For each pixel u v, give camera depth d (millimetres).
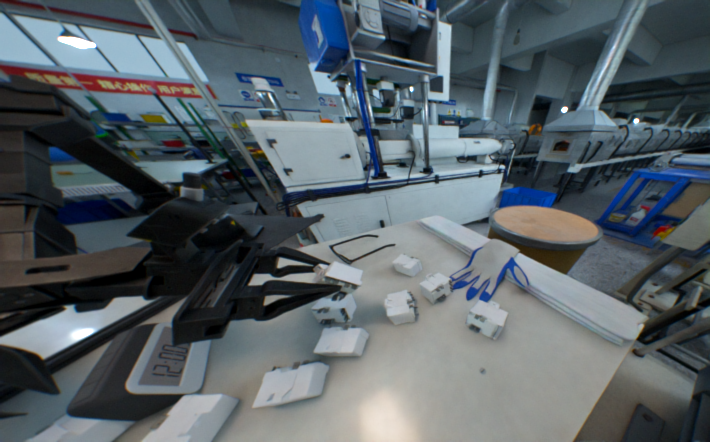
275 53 4146
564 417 211
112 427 190
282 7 3860
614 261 1455
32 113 211
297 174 886
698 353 835
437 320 322
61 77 3116
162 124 2375
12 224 145
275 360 263
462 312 336
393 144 1167
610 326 281
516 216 836
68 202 2705
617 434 527
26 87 215
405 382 240
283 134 780
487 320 278
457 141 1401
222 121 1529
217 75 3913
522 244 692
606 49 1798
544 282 365
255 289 174
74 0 2862
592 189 3482
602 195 3121
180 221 137
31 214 153
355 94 948
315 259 260
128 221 1658
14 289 126
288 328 307
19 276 123
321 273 247
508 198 1825
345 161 963
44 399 223
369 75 954
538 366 257
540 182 4012
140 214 1907
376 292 379
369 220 1246
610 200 2873
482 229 1953
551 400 224
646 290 1001
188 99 3893
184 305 135
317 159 894
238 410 215
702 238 625
